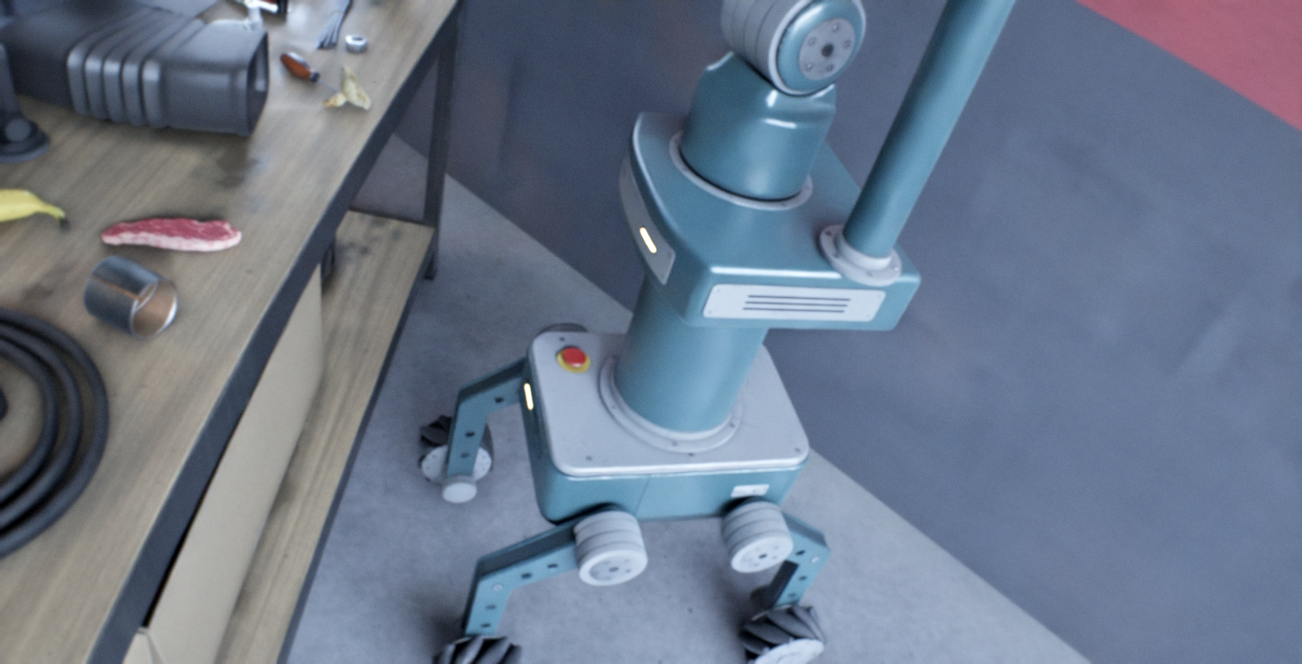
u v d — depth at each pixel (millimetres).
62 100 897
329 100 1047
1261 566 1209
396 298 1618
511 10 1826
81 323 699
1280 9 908
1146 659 1426
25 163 841
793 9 718
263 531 1182
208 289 770
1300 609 1184
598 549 1015
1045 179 1227
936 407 1536
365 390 1430
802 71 758
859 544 1622
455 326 1814
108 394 652
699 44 1547
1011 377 1406
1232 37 962
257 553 1153
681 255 775
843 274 789
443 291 1888
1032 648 1517
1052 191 1227
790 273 776
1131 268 1189
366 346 1506
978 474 1531
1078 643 1520
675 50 1588
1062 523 1447
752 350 1015
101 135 910
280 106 1038
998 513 1535
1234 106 997
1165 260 1148
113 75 872
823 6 720
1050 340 1329
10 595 507
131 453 618
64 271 739
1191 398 1198
